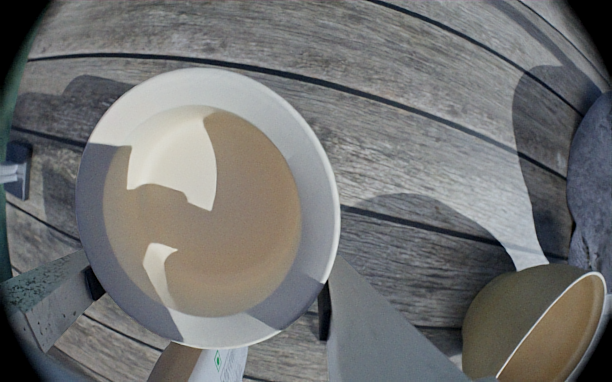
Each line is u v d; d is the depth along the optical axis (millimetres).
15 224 216
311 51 208
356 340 55
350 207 225
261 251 96
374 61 210
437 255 234
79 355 243
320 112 215
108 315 234
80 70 199
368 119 216
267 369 245
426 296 239
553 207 233
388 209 226
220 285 94
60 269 62
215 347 71
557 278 147
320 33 206
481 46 209
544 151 224
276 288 74
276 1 200
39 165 209
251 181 92
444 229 231
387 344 53
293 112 64
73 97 202
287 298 72
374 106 215
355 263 232
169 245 94
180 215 93
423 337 55
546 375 178
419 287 237
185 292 85
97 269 68
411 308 240
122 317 234
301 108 214
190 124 88
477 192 227
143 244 88
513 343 137
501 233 234
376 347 53
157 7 195
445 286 238
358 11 203
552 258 242
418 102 215
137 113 65
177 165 91
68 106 203
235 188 92
